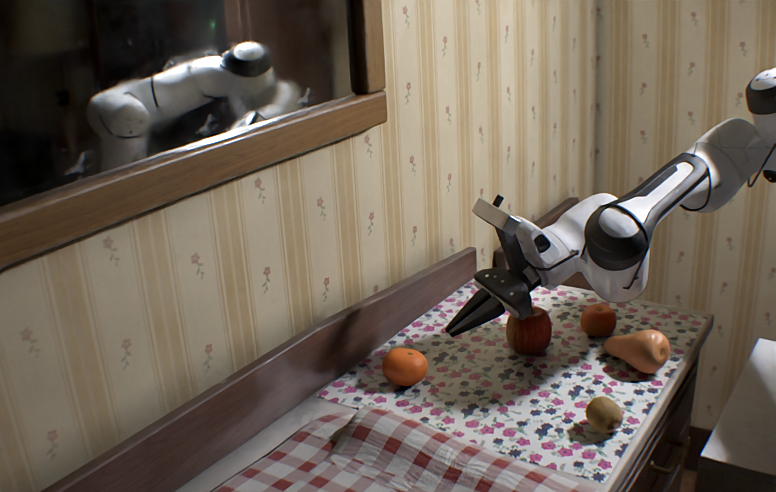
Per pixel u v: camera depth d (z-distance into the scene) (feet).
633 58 6.929
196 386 3.582
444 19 4.851
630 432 3.555
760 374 4.074
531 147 6.203
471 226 5.561
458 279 5.160
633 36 6.862
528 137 6.129
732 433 3.597
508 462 3.275
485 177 5.624
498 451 3.501
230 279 3.667
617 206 3.850
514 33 5.673
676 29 6.621
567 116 6.737
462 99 5.185
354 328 4.267
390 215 4.693
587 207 4.223
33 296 2.798
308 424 3.704
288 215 3.938
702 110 6.724
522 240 4.160
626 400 3.810
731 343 7.229
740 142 4.204
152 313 3.301
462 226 5.451
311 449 3.519
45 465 2.931
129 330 3.209
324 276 4.258
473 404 3.881
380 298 4.434
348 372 4.246
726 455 3.442
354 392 4.050
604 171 7.441
